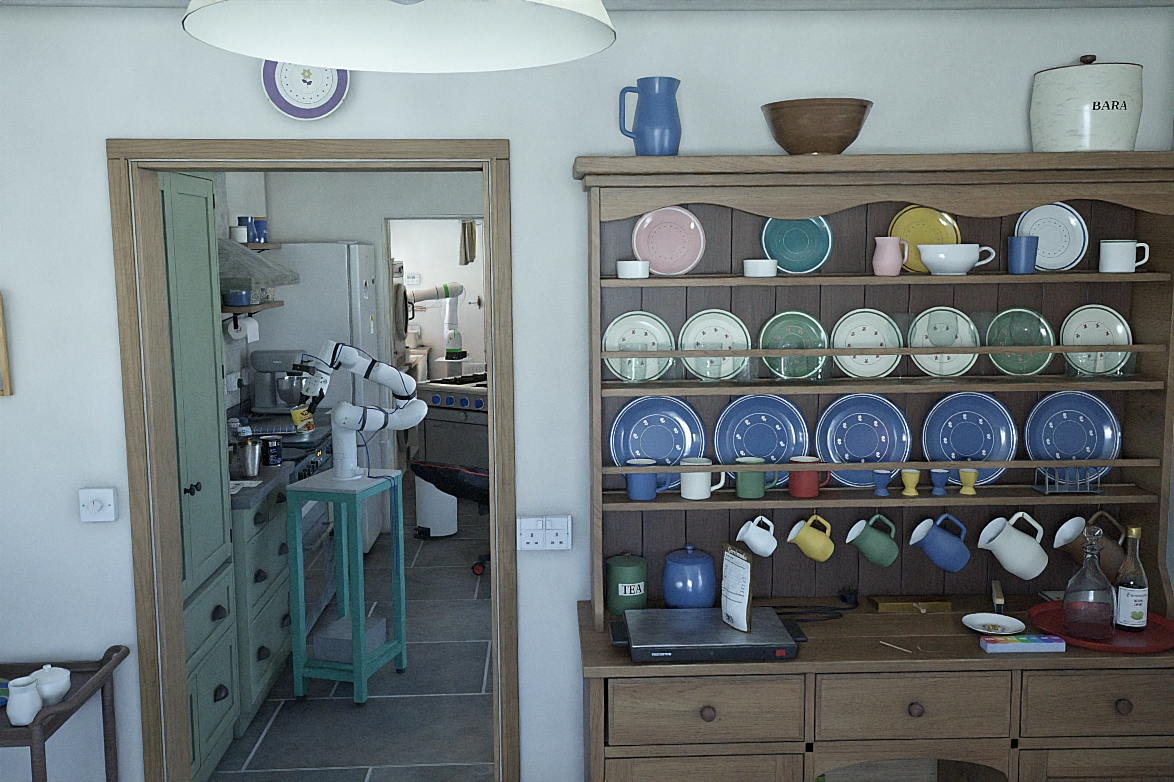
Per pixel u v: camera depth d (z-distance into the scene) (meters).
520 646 2.977
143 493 2.867
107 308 2.816
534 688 2.993
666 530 2.923
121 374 2.828
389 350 6.938
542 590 2.960
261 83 2.762
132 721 2.956
